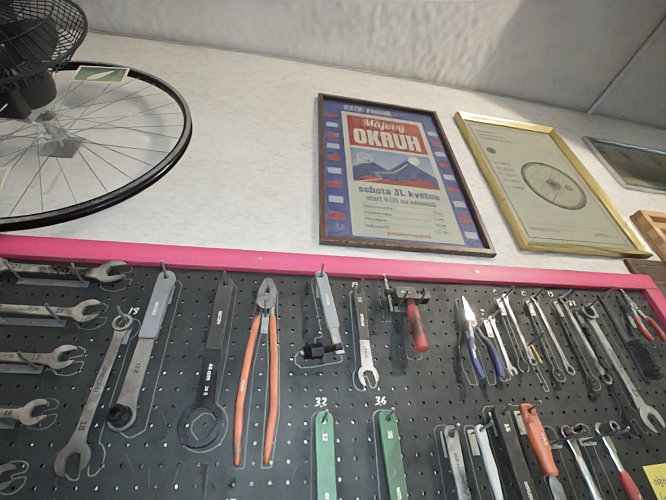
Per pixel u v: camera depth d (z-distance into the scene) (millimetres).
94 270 536
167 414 449
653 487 500
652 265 865
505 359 573
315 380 516
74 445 382
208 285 582
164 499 393
